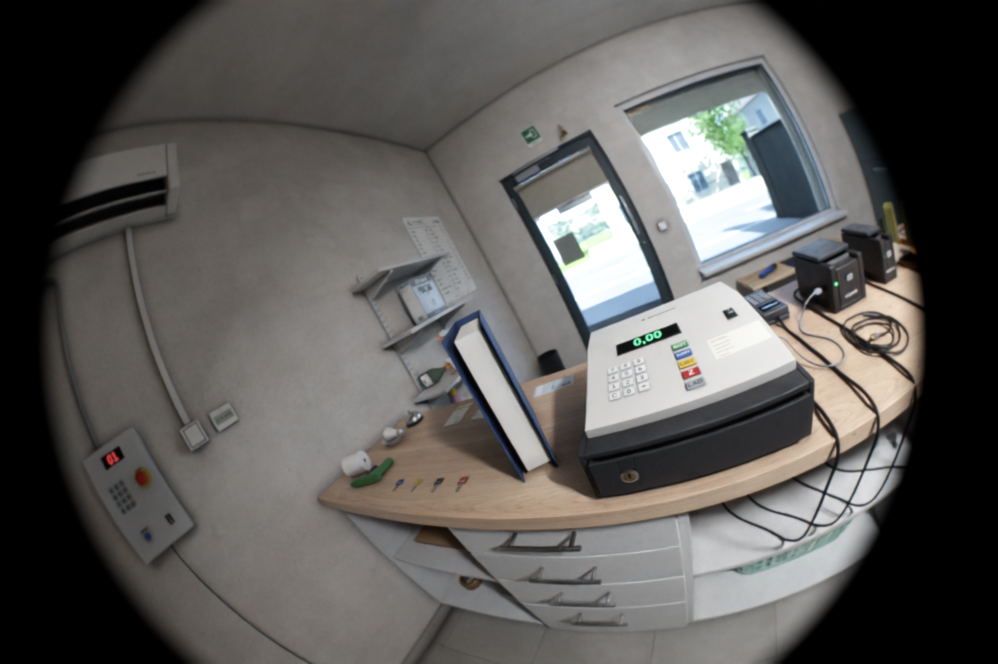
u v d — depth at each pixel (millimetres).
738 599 424
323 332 1180
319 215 1333
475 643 827
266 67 757
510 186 2463
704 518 539
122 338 460
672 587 415
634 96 1679
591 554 458
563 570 514
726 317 386
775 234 1598
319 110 1311
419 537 1034
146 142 501
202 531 500
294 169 1249
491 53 1460
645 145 1861
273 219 1093
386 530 1027
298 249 1180
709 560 423
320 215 1339
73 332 279
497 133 2264
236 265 902
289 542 725
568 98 1901
